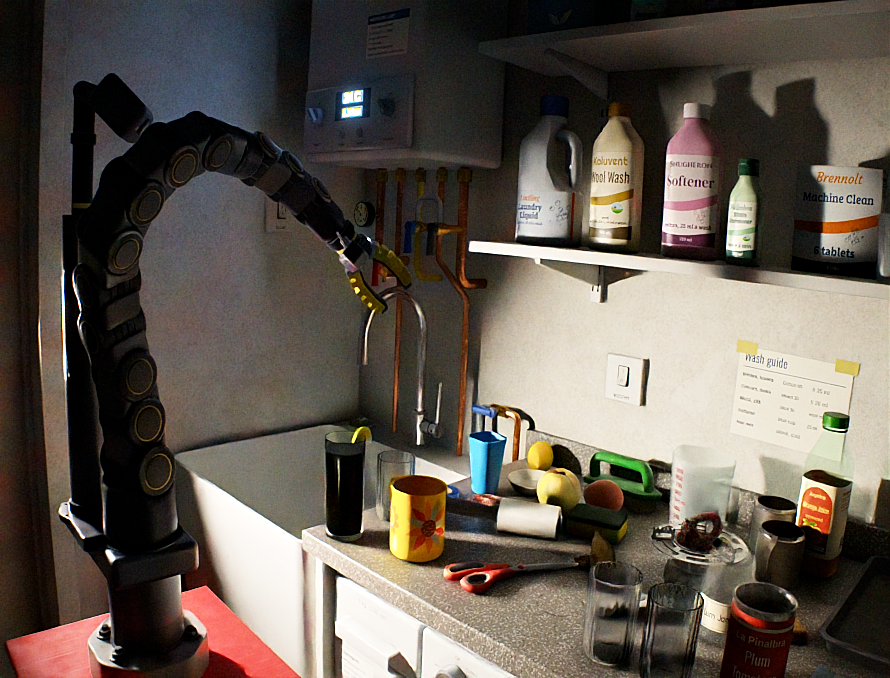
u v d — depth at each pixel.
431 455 1.686
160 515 0.851
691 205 1.126
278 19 1.650
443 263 1.622
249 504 1.717
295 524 1.824
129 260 0.758
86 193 0.862
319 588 1.166
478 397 1.679
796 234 1.032
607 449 1.438
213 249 1.611
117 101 0.824
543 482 1.244
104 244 0.729
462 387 1.664
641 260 1.087
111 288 0.770
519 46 1.224
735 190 1.041
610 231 1.202
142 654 0.853
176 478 1.526
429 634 1.005
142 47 1.415
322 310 1.867
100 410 0.847
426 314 1.785
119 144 1.411
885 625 0.871
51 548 1.384
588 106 1.417
